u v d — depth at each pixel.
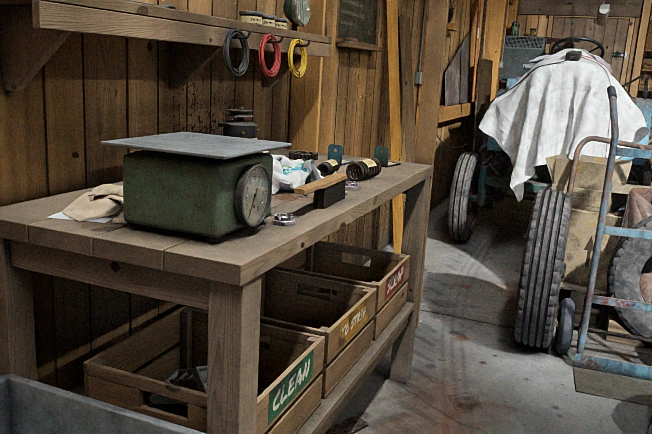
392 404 2.327
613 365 2.655
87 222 1.272
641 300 2.923
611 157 2.499
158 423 1.138
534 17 7.892
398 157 3.792
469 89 6.601
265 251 1.147
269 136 2.540
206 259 1.088
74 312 1.648
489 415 2.290
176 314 1.694
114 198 1.409
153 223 1.204
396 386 2.462
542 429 2.217
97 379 1.385
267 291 2.118
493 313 3.286
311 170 1.769
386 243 4.428
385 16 3.701
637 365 2.624
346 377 1.793
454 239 4.606
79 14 1.225
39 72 1.435
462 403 2.363
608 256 3.265
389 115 4.063
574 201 3.356
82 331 1.686
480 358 2.750
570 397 2.454
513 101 4.031
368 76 3.574
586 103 3.746
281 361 1.648
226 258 1.092
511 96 4.041
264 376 1.677
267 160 1.294
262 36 1.910
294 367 1.429
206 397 1.282
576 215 3.323
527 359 2.767
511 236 4.916
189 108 2.001
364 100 3.564
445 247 4.491
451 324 3.108
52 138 1.498
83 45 1.549
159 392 1.325
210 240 1.174
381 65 3.760
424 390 2.444
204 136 1.356
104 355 1.438
